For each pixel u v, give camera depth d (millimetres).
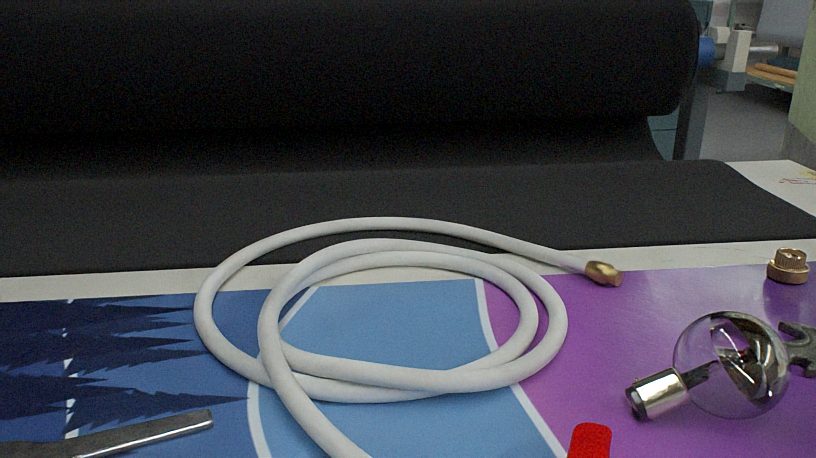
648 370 421
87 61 819
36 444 352
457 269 555
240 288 535
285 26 839
